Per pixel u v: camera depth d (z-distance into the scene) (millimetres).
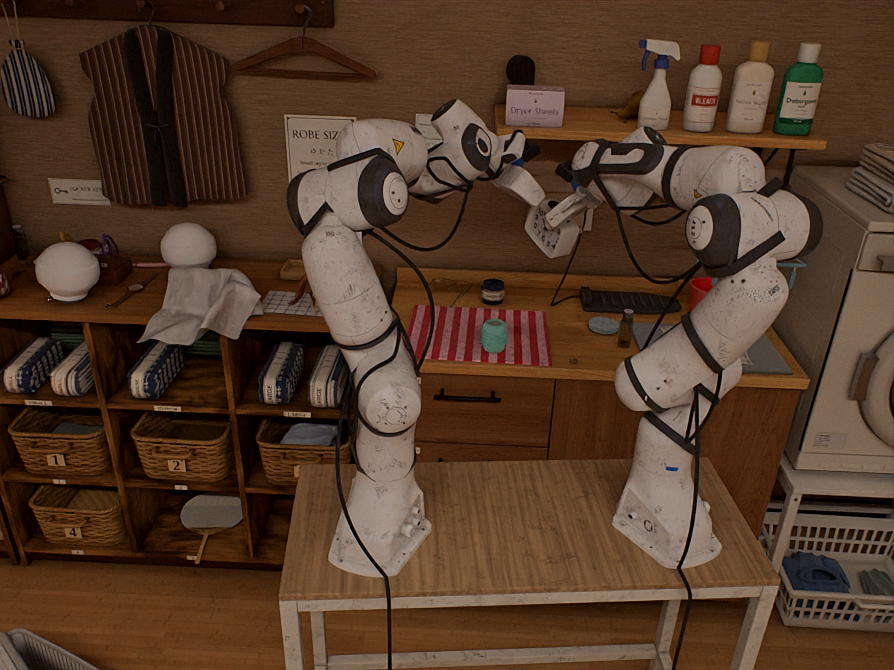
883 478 2033
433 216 2253
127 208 2275
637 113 1965
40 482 2251
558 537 1517
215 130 2075
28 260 2105
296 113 2128
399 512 1440
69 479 2243
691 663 2159
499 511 1580
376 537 1410
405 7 1991
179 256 2111
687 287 2303
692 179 1274
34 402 2117
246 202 2253
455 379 1942
